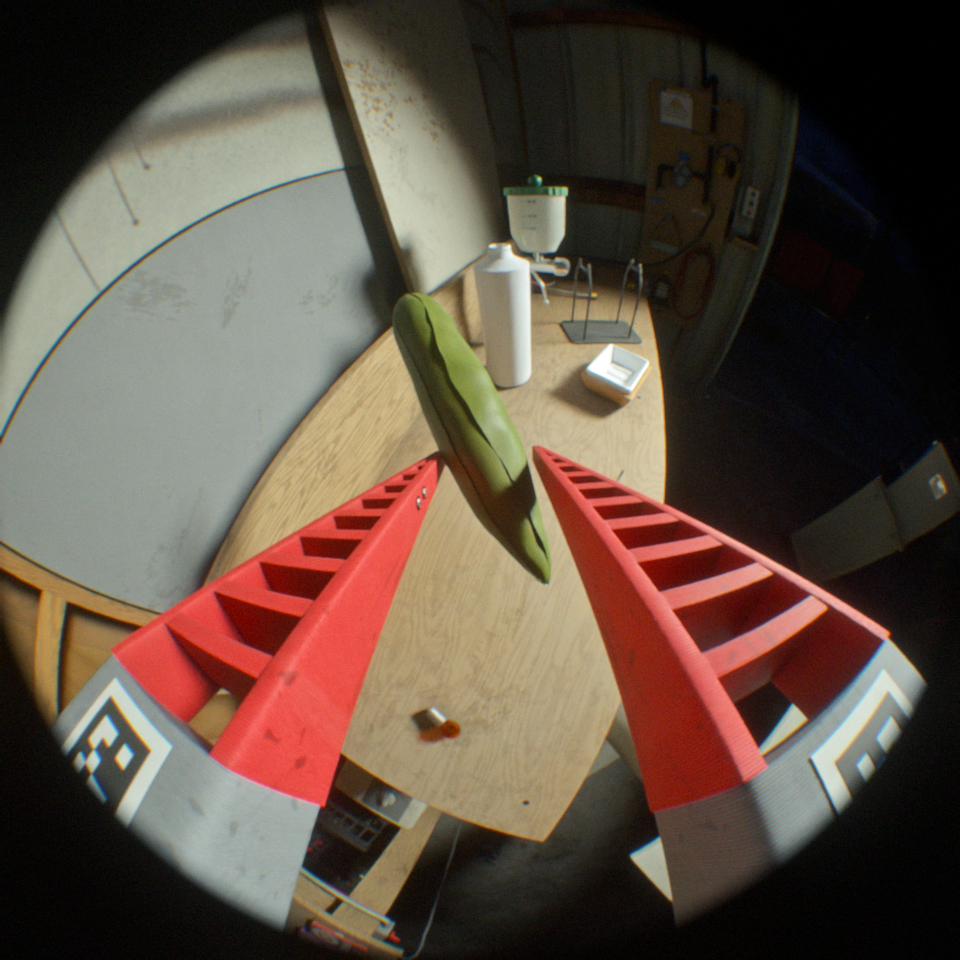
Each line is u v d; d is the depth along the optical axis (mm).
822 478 974
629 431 393
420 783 175
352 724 220
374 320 454
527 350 420
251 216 164
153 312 119
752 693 561
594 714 204
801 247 1008
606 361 441
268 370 296
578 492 61
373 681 252
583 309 620
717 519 1072
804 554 707
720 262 854
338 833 245
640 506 53
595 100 398
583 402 436
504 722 216
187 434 208
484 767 185
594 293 640
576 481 74
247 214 158
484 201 526
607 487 63
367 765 188
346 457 332
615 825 391
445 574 319
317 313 336
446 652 268
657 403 417
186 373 186
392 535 54
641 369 400
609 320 571
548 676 239
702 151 345
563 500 66
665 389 1586
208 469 246
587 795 529
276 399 325
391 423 403
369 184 282
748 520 1021
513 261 295
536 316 614
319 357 373
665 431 1405
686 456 1295
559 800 147
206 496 248
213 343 206
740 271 808
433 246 440
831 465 989
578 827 428
